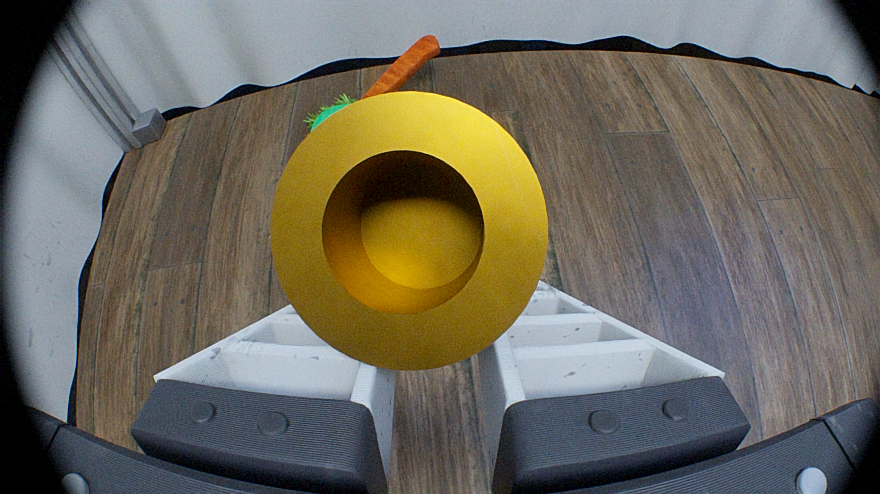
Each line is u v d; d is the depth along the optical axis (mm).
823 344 301
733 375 303
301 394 70
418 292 79
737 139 420
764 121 436
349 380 68
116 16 315
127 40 357
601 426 50
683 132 424
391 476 288
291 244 61
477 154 59
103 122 397
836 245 349
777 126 432
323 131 60
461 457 293
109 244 396
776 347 308
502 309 61
